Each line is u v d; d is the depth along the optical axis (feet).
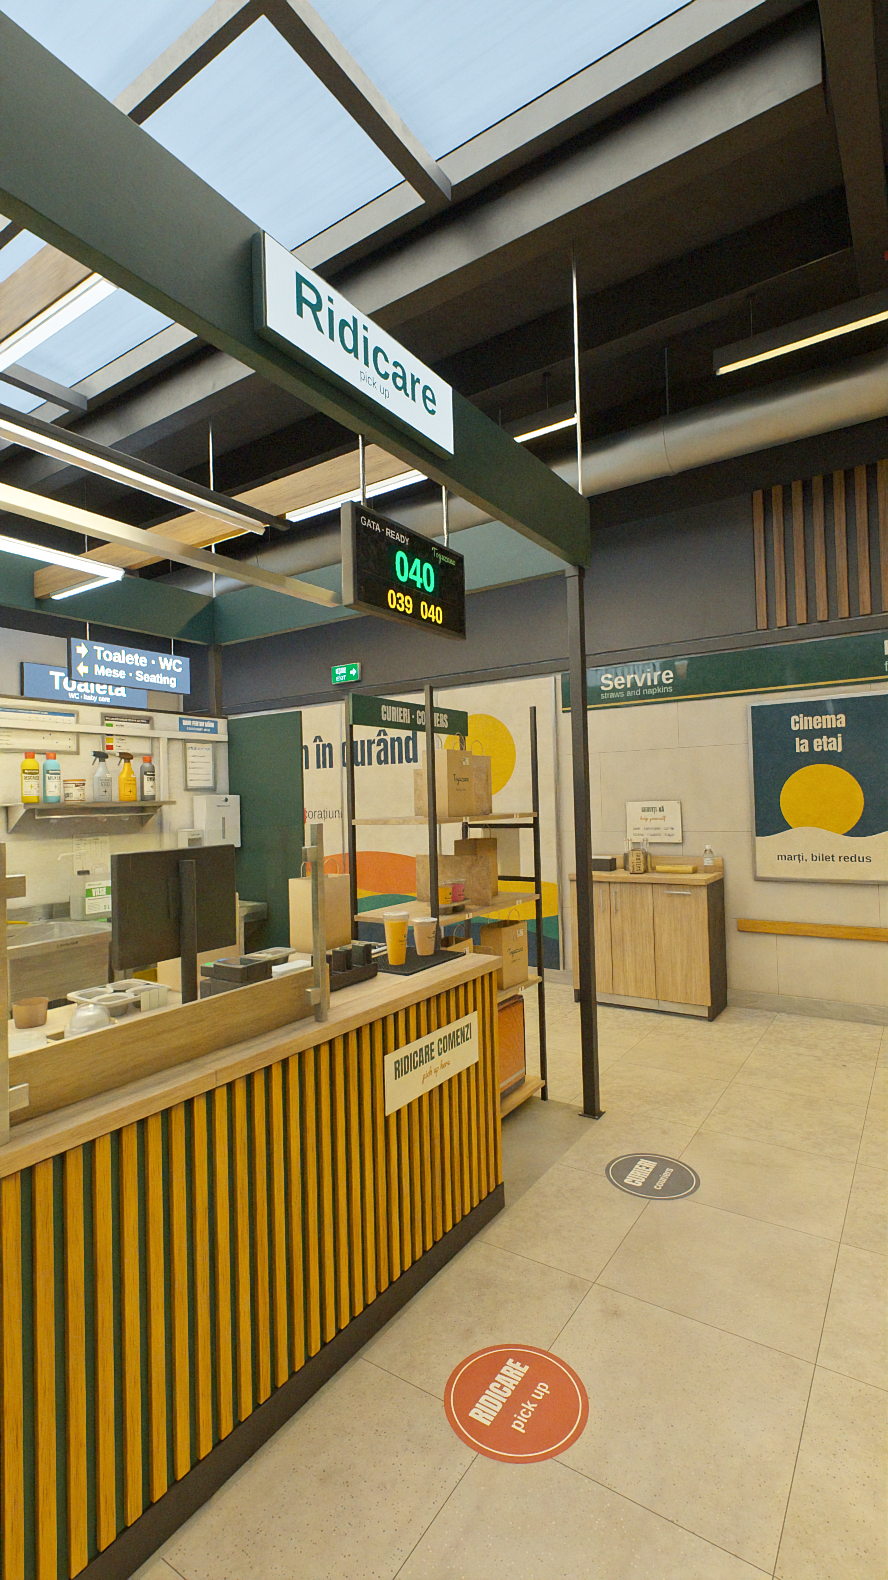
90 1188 4.512
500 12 9.327
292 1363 5.816
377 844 22.136
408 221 11.913
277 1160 5.710
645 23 9.510
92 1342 4.492
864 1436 5.467
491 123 10.840
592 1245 7.848
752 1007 16.252
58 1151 4.261
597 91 9.942
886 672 14.850
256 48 9.686
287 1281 5.819
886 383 12.508
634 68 9.656
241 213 5.636
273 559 20.796
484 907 10.387
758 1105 11.226
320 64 9.134
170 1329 4.939
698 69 9.679
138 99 9.924
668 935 15.801
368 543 6.936
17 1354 4.087
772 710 15.963
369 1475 5.253
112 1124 4.541
